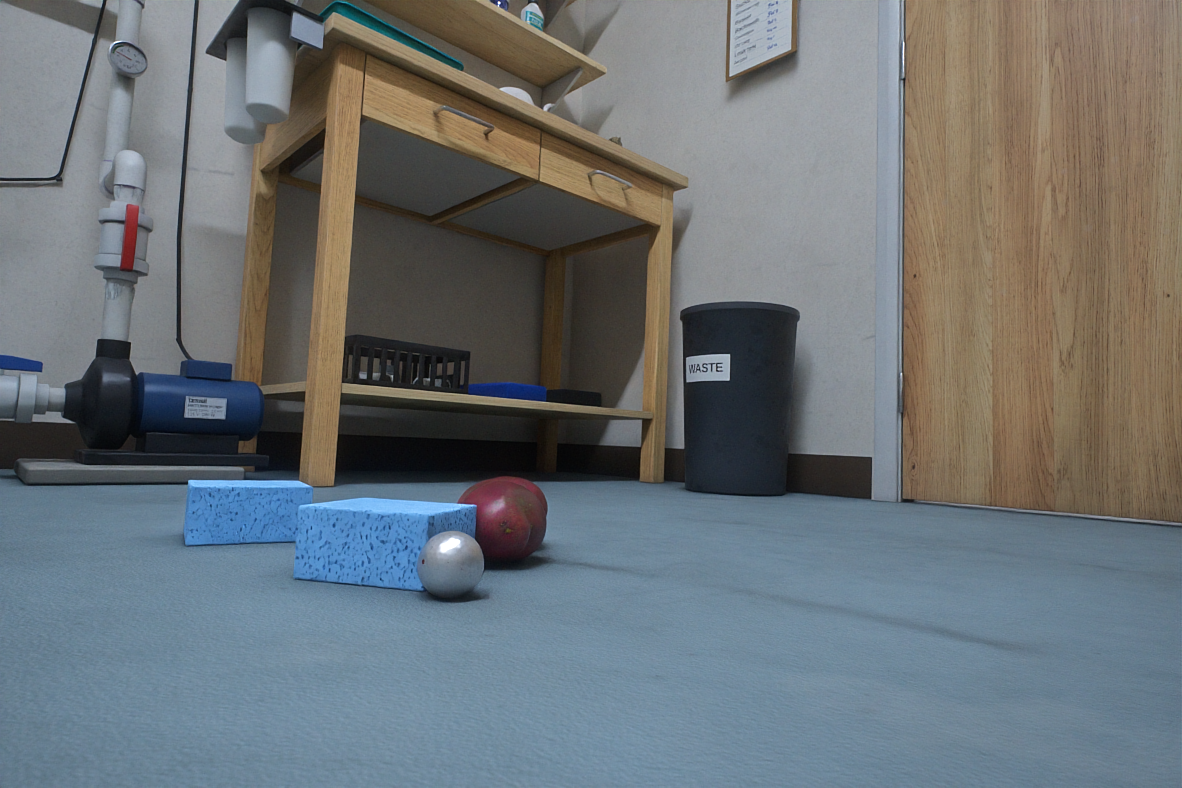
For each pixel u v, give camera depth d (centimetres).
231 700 25.7
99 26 151.3
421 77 145.4
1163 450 122.2
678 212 212.2
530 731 24.1
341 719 24.4
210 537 59.3
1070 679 32.5
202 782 19.7
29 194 143.0
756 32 190.8
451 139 149.3
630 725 25.0
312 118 142.8
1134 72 130.1
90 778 19.6
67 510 78.8
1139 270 127.0
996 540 88.1
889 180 162.1
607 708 26.5
